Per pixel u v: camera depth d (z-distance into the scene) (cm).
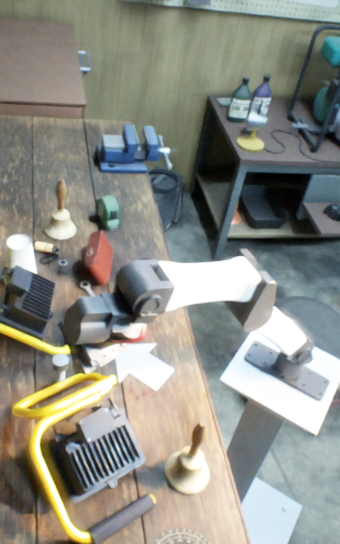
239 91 261.6
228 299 93.6
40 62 214.2
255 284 92.9
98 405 91.9
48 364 114.1
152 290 80.9
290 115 281.1
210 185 307.6
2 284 128.8
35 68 209.6
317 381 127.9
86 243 144.3
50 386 108.4
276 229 285.9
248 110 276.5
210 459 103.6
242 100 263.6
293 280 285.7
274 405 122.3
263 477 200.9
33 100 190.4
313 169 259.1
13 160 167.7
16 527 89.4
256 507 190.6
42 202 154.5
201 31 267.4
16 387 108.8
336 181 264.0
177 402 111.9
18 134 179.3
